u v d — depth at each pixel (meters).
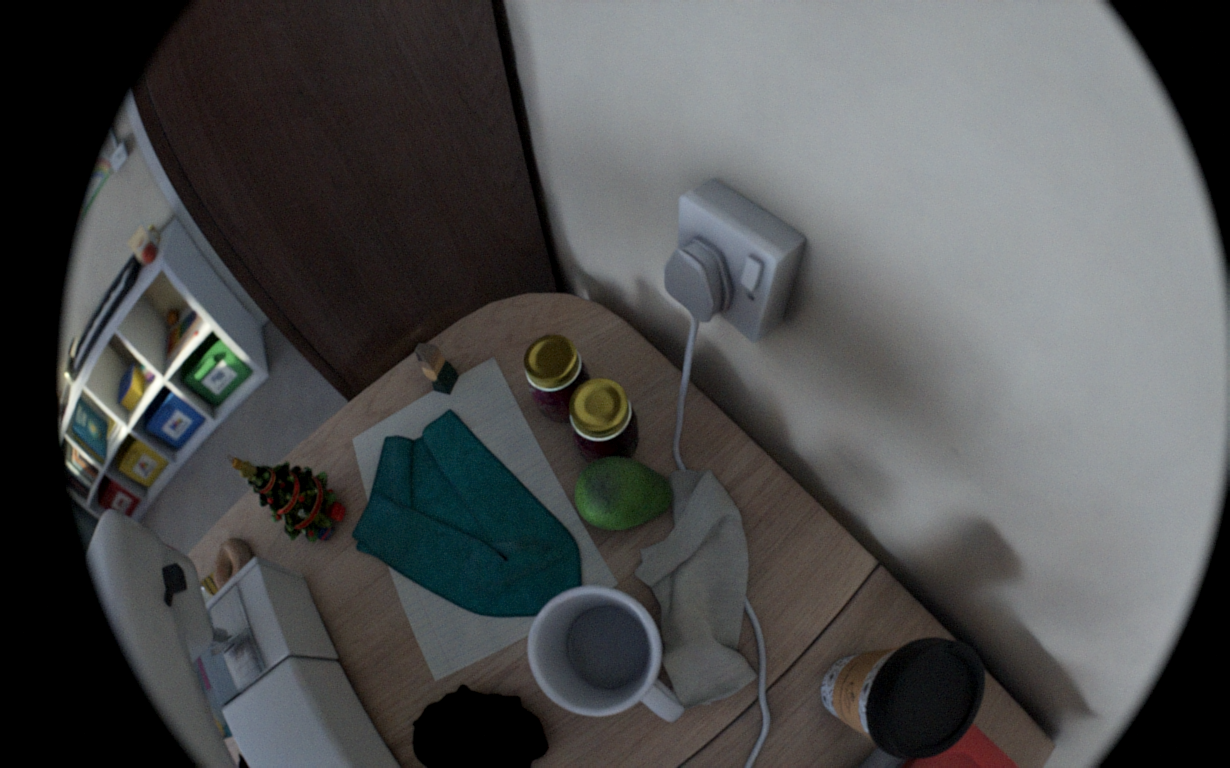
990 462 0.232
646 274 0.473
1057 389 0.167
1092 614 0.179
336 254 0.397
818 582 0.378
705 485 0.412
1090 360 0.141
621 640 0.353
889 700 0.197
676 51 0.245
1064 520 0.190
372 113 0.329
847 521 0.429
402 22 0.283
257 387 1.410
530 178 0.564
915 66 0.142
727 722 0.315
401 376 0.513
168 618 0.143
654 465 0.447
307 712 0.231
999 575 0.265
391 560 0.384
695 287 0.300
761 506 0.421
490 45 0.362
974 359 0.209
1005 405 0.203
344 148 0.331
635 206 0.407
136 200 0.737
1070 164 0.108
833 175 0.221
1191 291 0.072
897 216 0.204
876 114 0.176
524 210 0.551
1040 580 0.225
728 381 0.468
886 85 0.161
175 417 1.133
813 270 0.280
